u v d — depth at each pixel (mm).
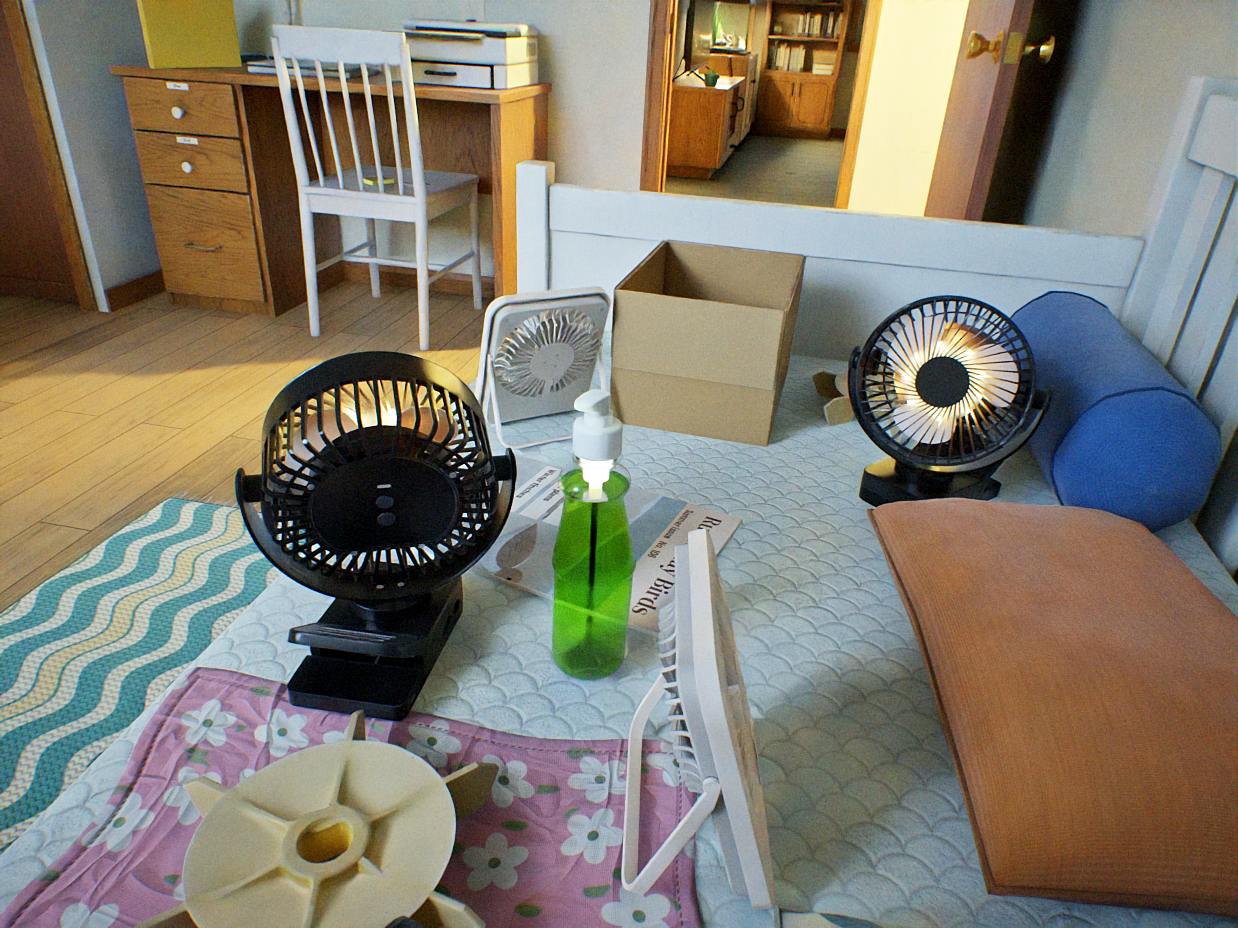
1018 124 2300
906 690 661
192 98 2524
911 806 563
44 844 506
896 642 712
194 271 2791
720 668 413
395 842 484
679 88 5430
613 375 1036
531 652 678
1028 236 1218
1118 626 575
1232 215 993
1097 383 870
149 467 1908
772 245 1299
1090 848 460
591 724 613
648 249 1347
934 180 2546
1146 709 505
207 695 618
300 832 479
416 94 2369
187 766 559
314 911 440
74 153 2576
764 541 840
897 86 3726
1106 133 1601
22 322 2672
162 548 1630
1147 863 460
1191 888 462
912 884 512
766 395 995
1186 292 1097
